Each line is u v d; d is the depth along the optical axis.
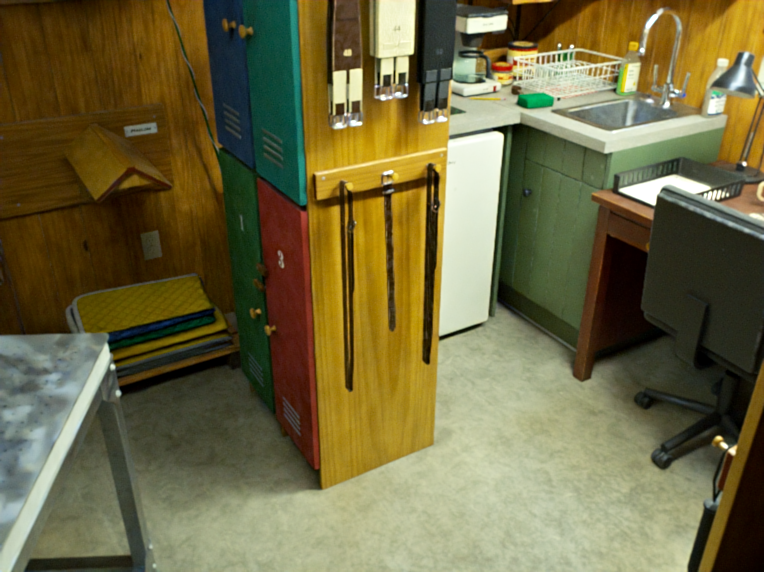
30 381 1.420
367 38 1.690
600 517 2.156
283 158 1.809
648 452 2.406
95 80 2.521
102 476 2.305
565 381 2.754
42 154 2.507
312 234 1.838
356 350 2.080
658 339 3.013
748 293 1.901
